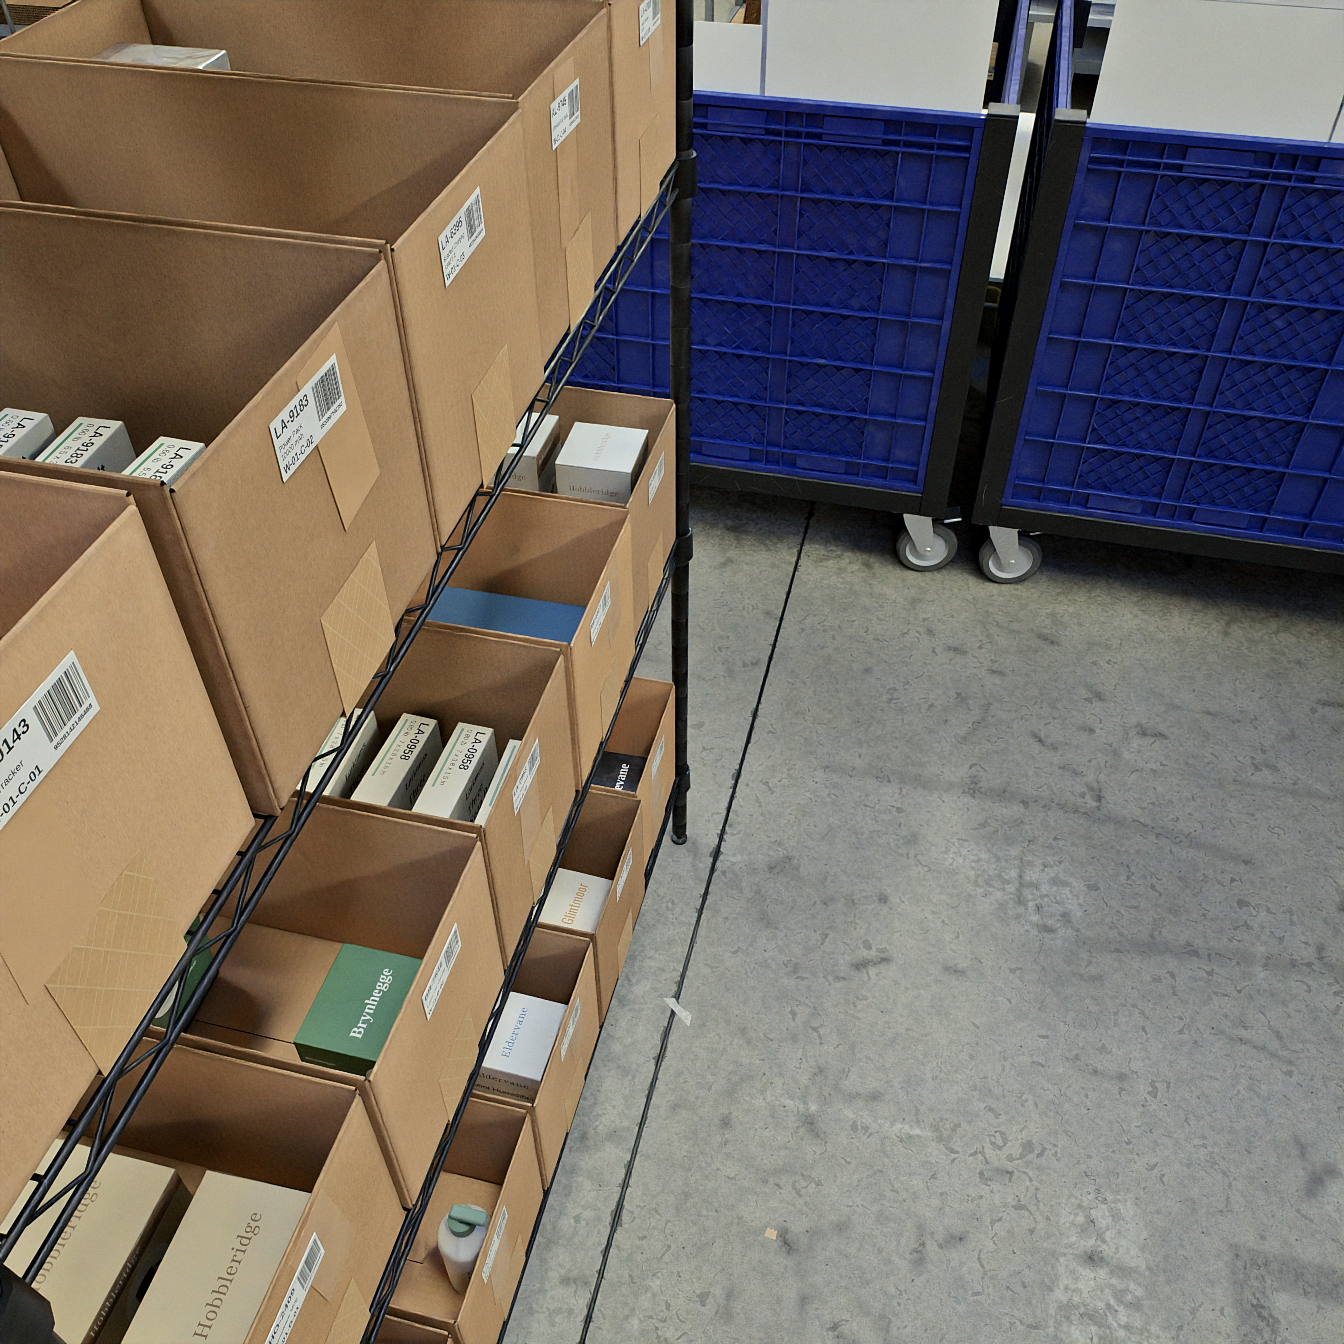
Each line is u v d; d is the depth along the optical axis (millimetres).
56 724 470
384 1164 918
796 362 2334
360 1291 912
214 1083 893
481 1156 1443
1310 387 2122
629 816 1683
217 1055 863
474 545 1411
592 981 1535
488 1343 1322
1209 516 2332
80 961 512
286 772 643
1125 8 1815
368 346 655
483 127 834
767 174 2105
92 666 488
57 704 469
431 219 708
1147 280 2067
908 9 1886
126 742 518
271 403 568
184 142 895
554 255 953
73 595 470
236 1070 867
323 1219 815
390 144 859
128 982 549
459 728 1242
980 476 2384
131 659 512
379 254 657
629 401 1500
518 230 849
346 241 668
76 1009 515
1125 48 1851
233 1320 823
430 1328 1179
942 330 2205
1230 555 2367
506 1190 1289
